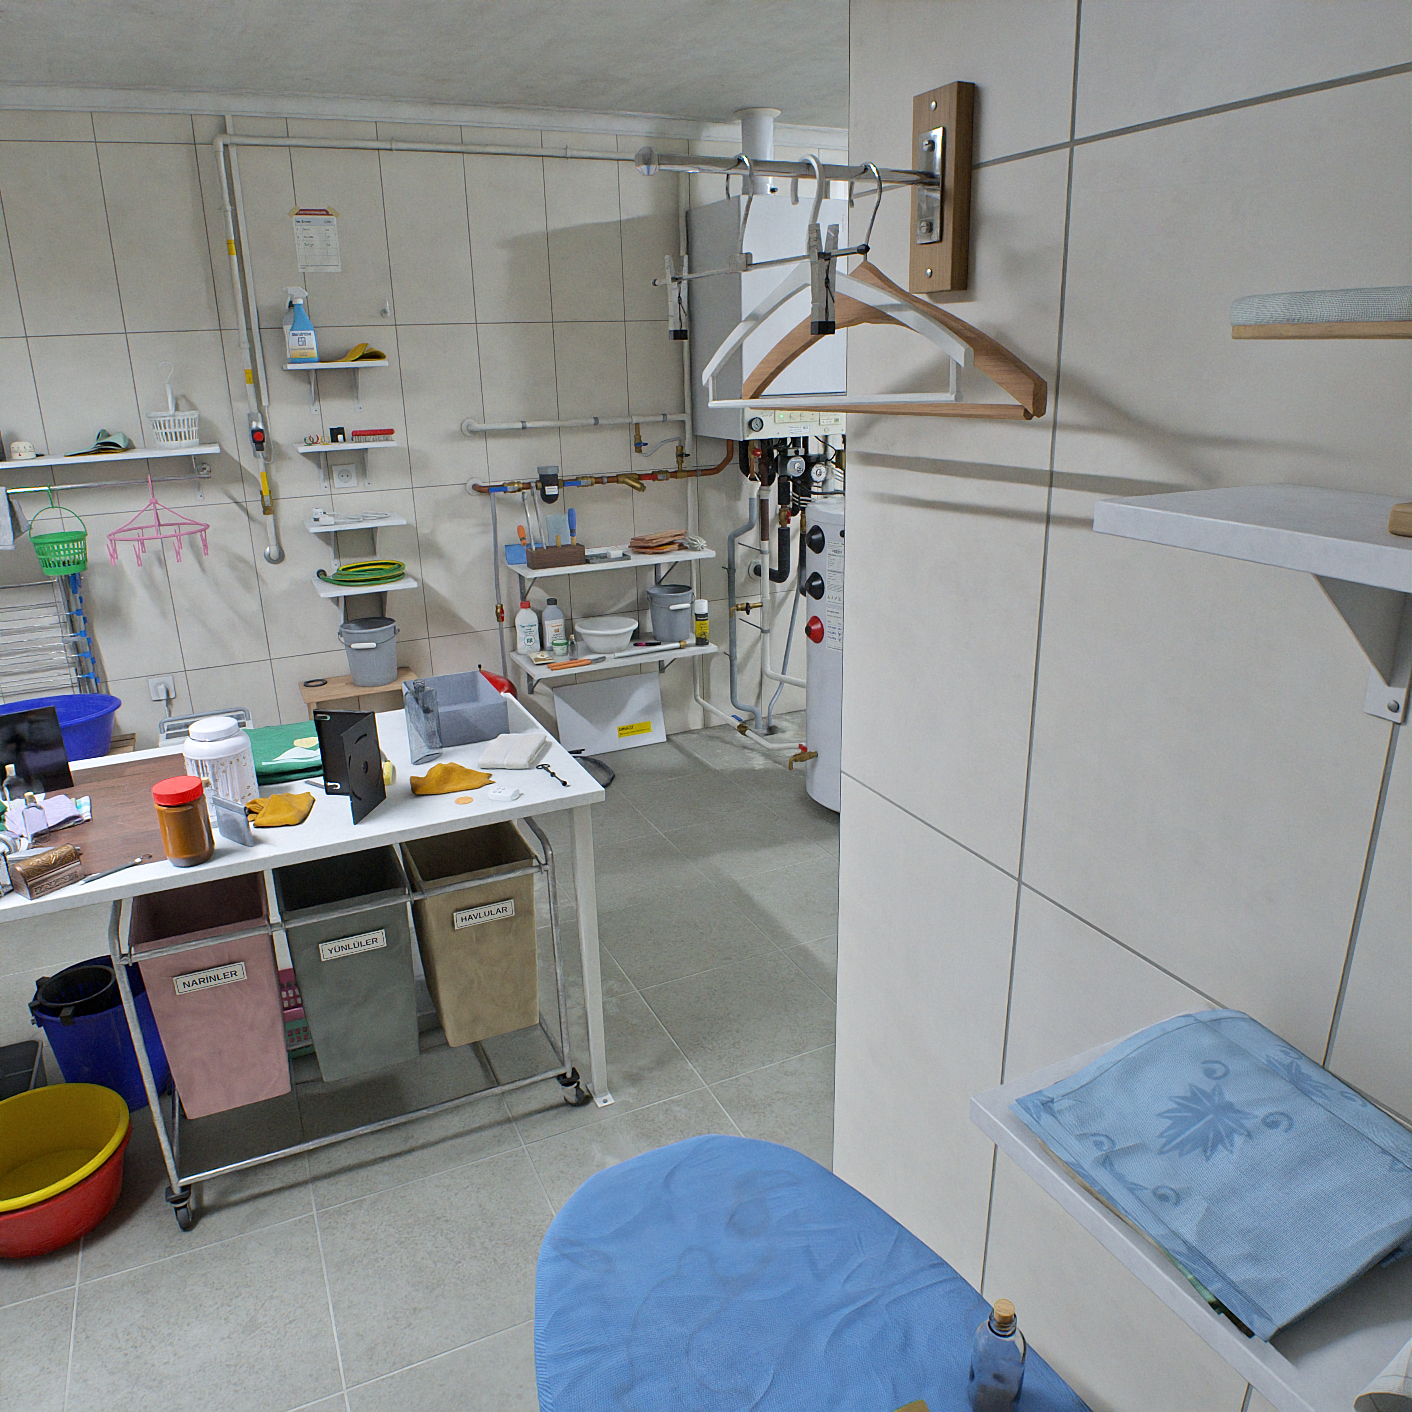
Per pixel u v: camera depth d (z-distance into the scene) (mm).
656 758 4547
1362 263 572
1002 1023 994
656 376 4326
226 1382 1754
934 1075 1117
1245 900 717
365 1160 2273
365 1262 2005
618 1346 834
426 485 4047
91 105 3229
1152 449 729
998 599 904
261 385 3685
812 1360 818
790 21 2872
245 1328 1860
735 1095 2459
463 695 2738
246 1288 1945
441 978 2246
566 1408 781
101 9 2524
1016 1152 637
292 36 2840
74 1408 1700
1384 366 571
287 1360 1797
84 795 2217
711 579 4701
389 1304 1911
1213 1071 636
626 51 3124
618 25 2870
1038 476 836
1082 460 790
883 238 966
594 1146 2306
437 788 2187
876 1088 1238
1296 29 580
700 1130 2348
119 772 2341
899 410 840
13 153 3187
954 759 998
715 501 4602
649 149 752
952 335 690
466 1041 2326
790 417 4123
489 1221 2103
